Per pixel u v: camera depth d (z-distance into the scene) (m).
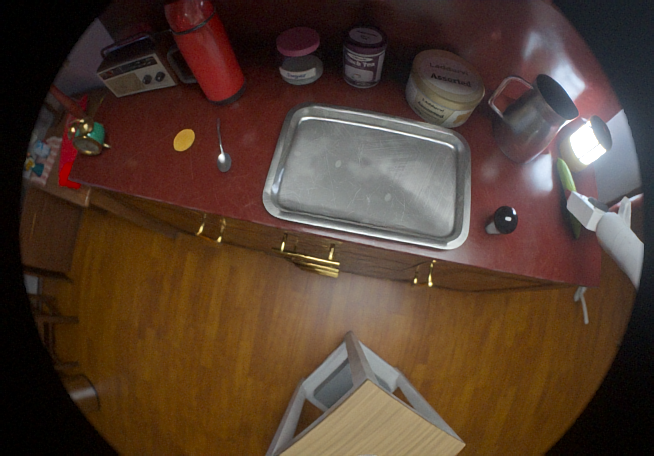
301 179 0.511
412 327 1.259
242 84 0.543
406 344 1.240
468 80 0.468
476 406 1.138
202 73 0.444
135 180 0.522
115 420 1.082
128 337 1.239
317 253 0.812
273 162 0.495
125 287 1.307
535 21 0.313
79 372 1.148
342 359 1.094
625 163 0.539
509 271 0.468
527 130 0.426
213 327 1.267
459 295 1.287
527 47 0.389
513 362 1.185
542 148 0.443
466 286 0.942
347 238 0.488
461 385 1.175
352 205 0.499
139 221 1.039
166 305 1.289
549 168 0.517
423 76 0.468
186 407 1.154
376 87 0.560
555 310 1.237
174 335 1.252
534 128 0.408
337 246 0.615
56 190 0.684
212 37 0.375
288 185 0.509
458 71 0.473
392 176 0.511
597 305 1.216
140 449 1.038
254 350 1.242
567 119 0.336
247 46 0.602
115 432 1.052
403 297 1.293
